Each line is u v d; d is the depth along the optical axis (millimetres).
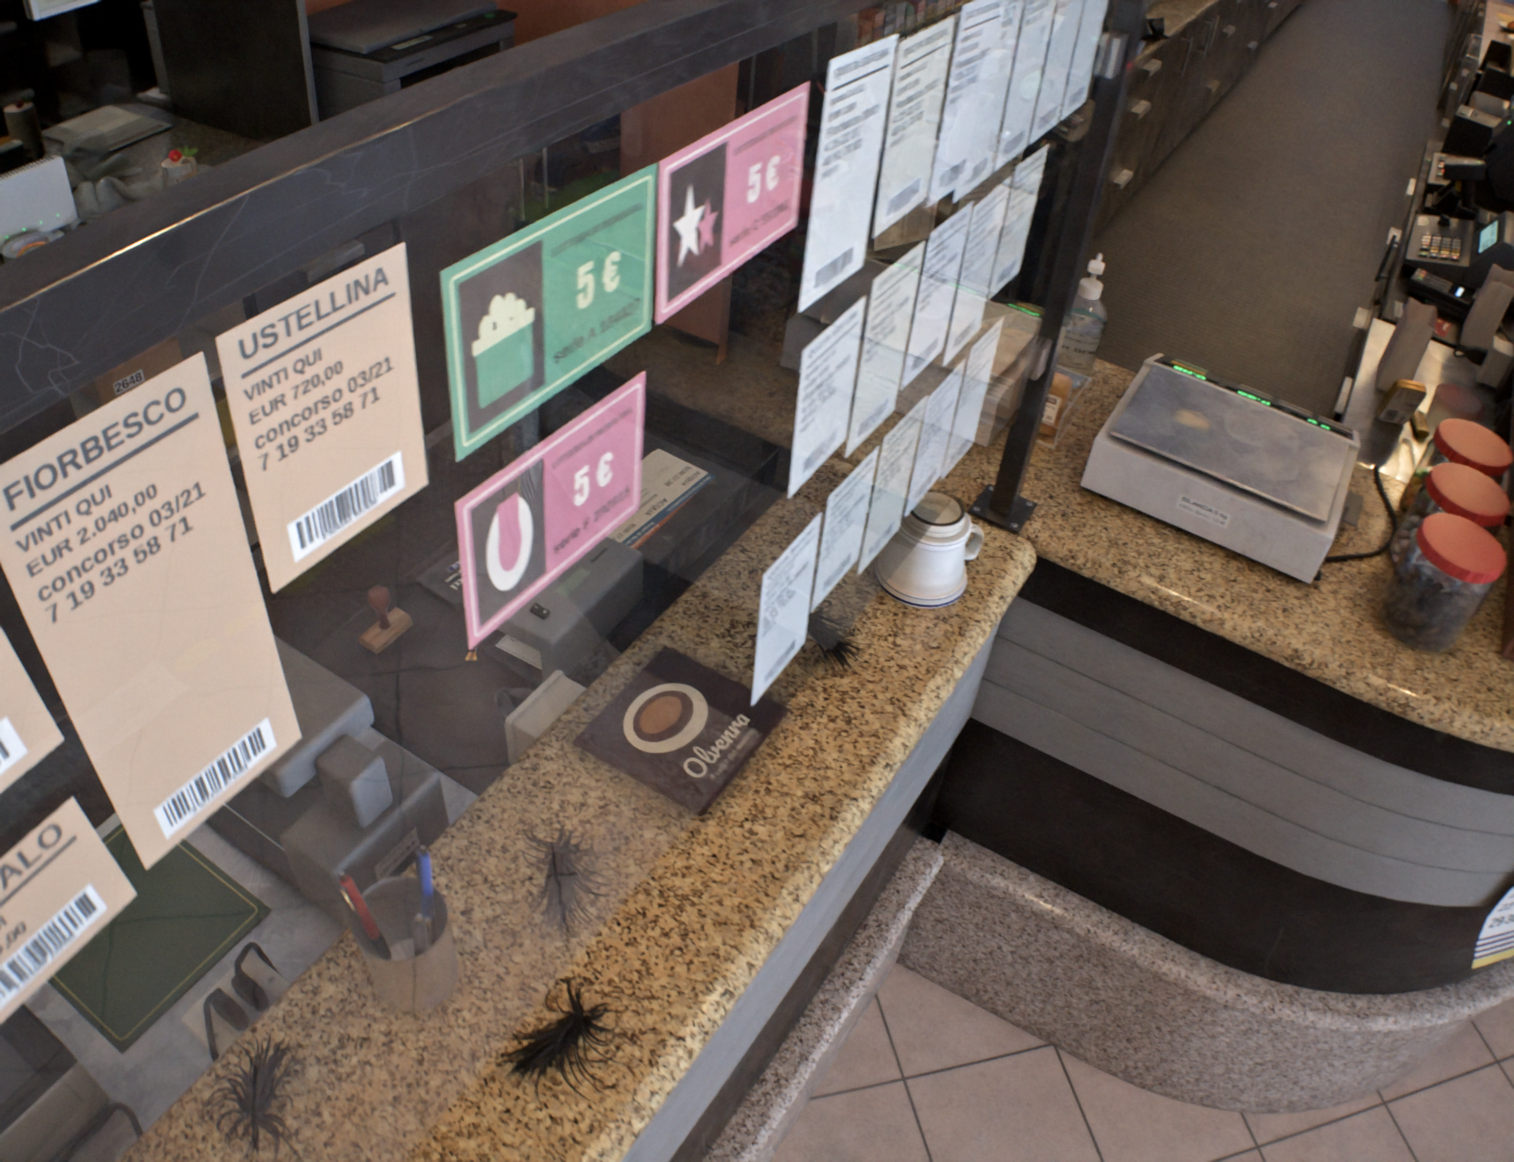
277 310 332
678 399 3278
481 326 421
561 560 547
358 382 377
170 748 365
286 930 1060
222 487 342
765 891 1023
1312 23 7552
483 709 1286
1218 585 1371
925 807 1819
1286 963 1677
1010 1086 1993
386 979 870
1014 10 792
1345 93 6272
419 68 2396
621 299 497
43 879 333
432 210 2575
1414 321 1856
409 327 387
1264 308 4003
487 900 995
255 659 387
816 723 1172
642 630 1393
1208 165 5043
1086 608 1470
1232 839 1561
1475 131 2903
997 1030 2077
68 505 293
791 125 561
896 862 1802
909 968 2163
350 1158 813
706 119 2951
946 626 1288
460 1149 828
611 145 3059
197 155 2484
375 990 921
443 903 890
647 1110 875
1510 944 1520
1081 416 1622
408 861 1101
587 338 487
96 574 311
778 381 3380
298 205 303
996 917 1925
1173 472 1391
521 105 364
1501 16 5008
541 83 367
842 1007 1664
